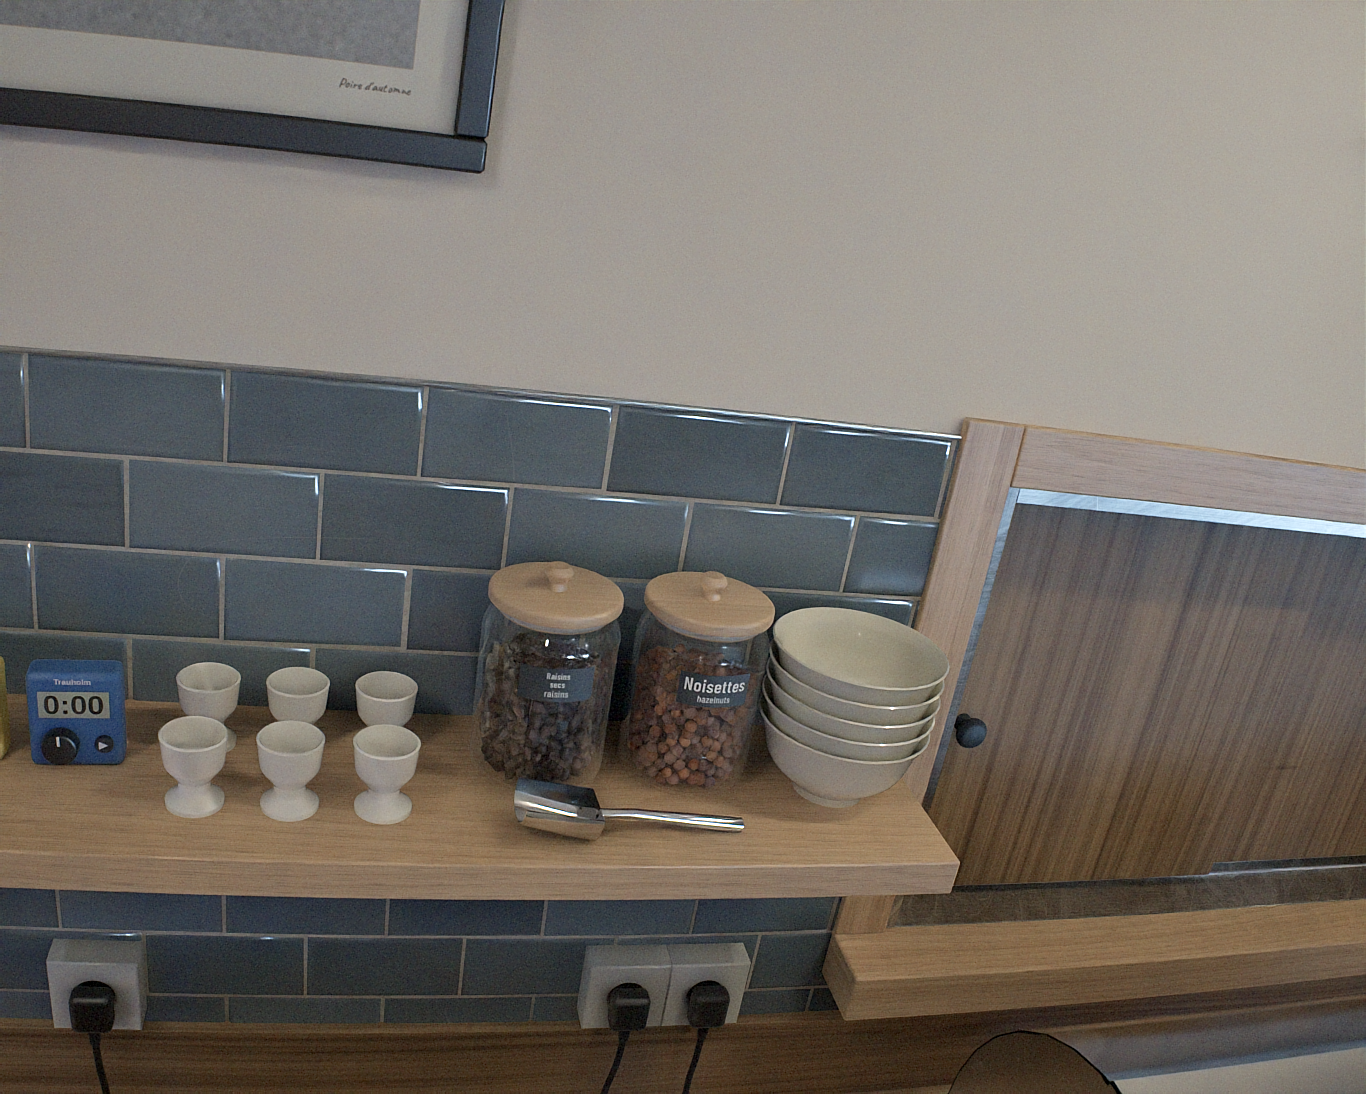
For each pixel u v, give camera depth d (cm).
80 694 84.1
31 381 84.7
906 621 110.0
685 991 118.0
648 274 92.6
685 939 119.5
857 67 89.5
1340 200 103.2
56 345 84.6
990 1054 95.7
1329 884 145.8
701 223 91.9
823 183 92.6
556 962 117.1
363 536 95.4
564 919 115.1
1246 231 102.3
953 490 104.9
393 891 83.9
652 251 91.9
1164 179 98.6
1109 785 133.0
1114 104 95.0
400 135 82.5
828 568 105.9
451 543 97.3
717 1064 126.0
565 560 100.1
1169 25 93.2
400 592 98.2
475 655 102.0
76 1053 107.8
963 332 100.3
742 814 96.5
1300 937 133.9
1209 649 128.4
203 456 89.9
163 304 85.3
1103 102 94.8
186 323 86.2
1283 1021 91.1
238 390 88.6
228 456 90.5
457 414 93.2
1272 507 113.6
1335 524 117.9
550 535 98.9
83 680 83.9
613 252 91.3
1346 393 111.8
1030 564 118.4
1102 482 108.0
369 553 96.1
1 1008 105.5
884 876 93.4
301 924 108.8
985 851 132.6
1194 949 129.1
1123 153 96.9
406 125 83.1
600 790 96.4
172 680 96.6
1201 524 121.3
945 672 95.1
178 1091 112.1
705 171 90.3
